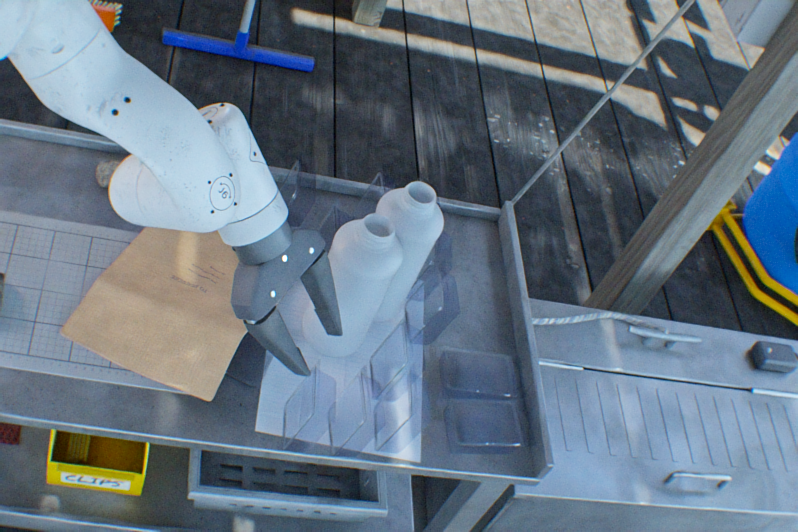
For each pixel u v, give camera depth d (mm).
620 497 1734
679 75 3575
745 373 2030
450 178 2825
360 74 3006
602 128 3206
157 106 843
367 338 1332
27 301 1203
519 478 1263
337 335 1150
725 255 2985
